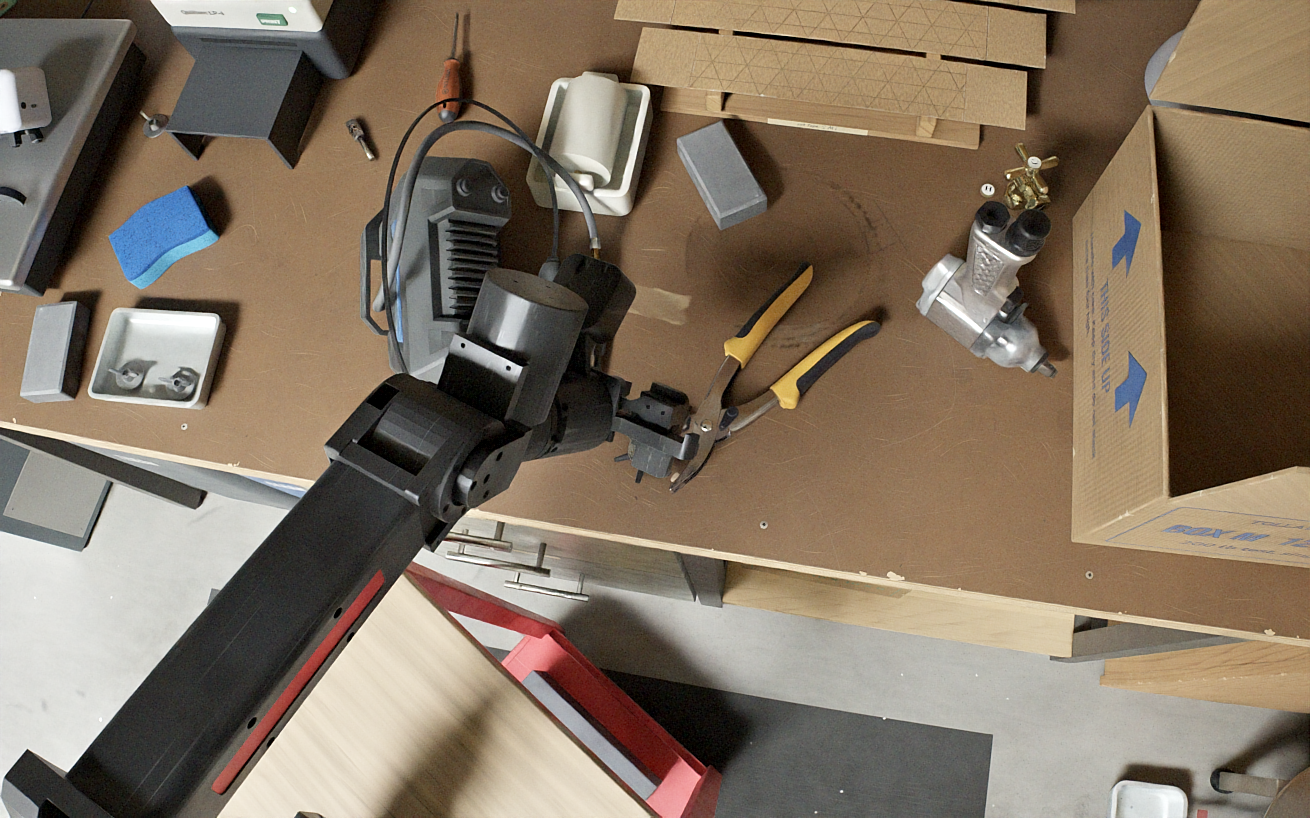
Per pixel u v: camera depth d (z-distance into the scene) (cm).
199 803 36.2
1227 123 68.4
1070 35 93.1
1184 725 153.1
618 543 100.1
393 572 45.0
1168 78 66.2
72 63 91.9
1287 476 44.6
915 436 80.6
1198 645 107.9
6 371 88.6
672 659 162.7
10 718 165.6
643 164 90.9
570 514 80.3
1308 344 80.5
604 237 88.6
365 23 96.5
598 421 59.7
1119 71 91.3
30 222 85.6
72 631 170.5
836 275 85.9
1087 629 148.2
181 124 89.3
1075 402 80.0
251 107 89.3
